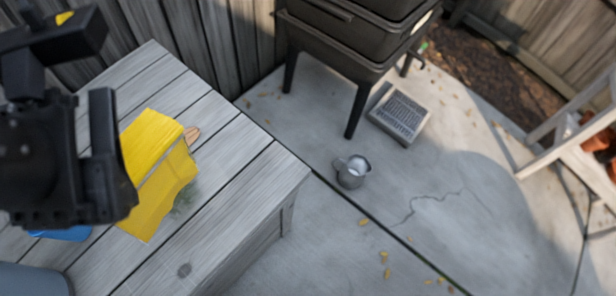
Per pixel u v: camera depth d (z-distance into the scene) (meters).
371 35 0.673
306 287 0.832
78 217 0.143
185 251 0.365
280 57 1.320
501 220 0.963
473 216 0.972
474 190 1.030
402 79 1.320
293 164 0.444
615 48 0.911
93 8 0.137
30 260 0.322
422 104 1.187
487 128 1.201
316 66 1.325
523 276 0.839
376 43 0.681
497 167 1.091
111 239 0.361
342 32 0.740
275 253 0.885
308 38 0.854
